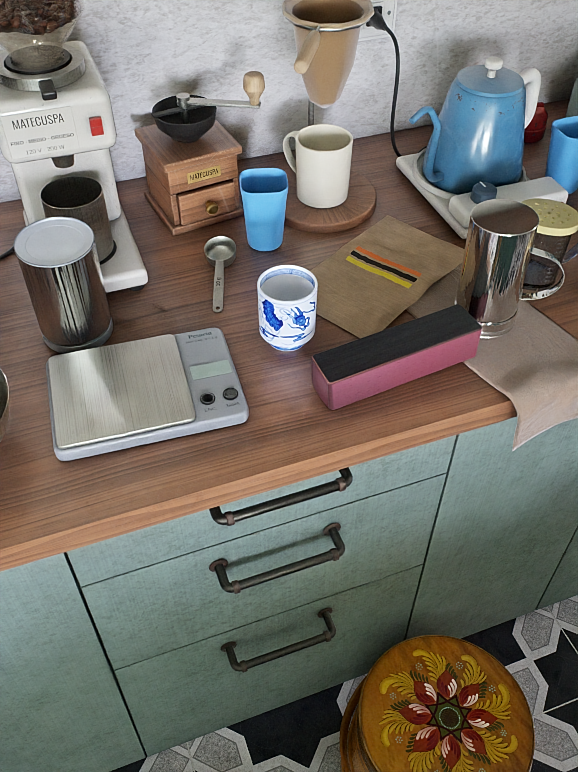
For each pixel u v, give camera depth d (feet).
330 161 3.402
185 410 2.644
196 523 2.912
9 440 2.646
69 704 3.575
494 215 2.741
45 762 3.925
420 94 4.130
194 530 2.940
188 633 3.510
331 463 2.662
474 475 3.439
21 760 3.806
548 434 3.418
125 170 3.820
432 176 3.526
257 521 3.057
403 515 3.462
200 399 2.695
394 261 3.333
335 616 3.963
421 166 3.812
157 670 3.659
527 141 4.117
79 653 3.279
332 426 2.700
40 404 2.766
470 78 3.404
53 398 2.680
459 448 3.226
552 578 4.722
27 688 3.327
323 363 2.707
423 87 4.106
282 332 2.845
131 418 2.616
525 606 4.901
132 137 3.712
